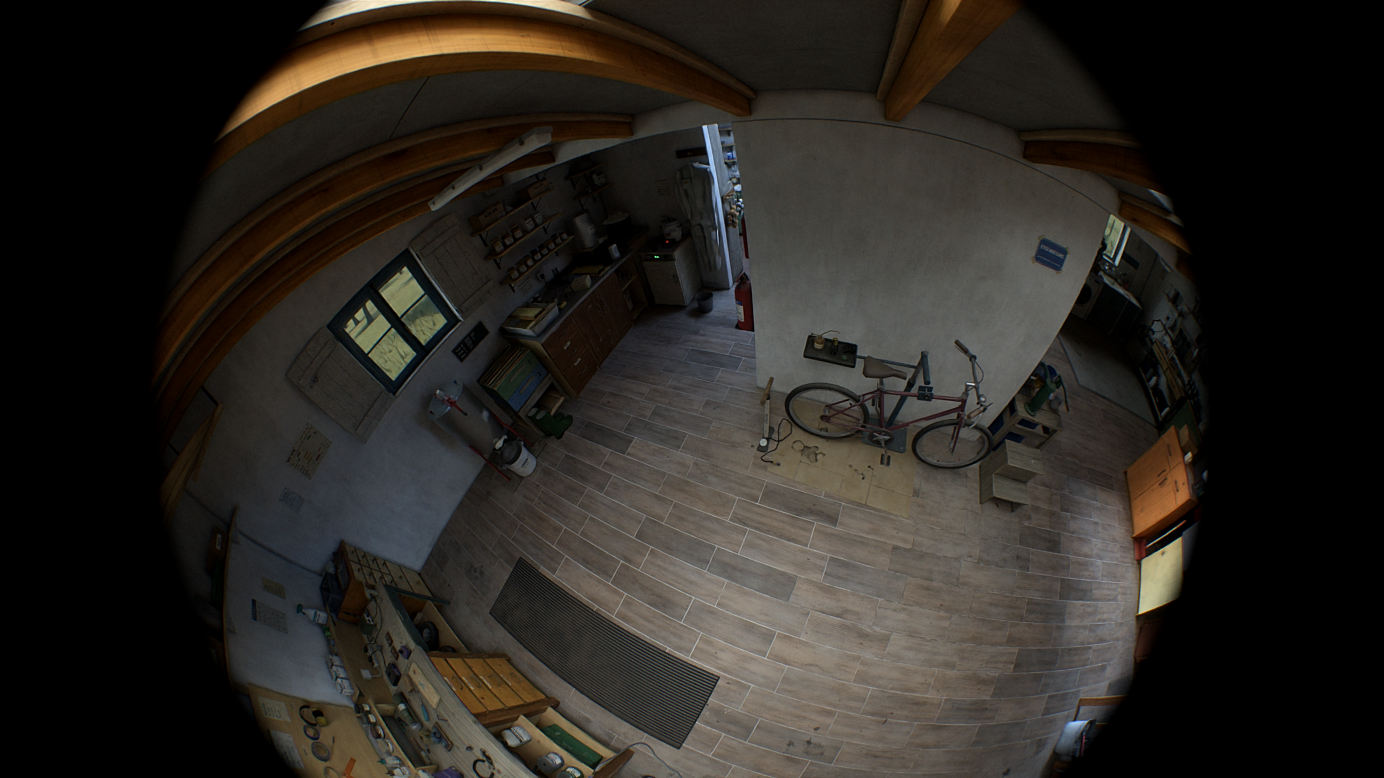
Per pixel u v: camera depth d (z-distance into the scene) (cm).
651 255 328.1
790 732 110.3
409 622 127.4
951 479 178.0
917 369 158.8
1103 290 141.8
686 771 103.3
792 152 112.2
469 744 65.9
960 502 165.5
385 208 86.1
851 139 93.4
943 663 105.1
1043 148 31.7
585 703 142.1
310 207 31.1
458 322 241.2
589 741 113.6
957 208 89.0
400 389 197.4
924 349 159.4
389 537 193.2
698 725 125.1
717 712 129.1
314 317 113.2
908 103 49.3
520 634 178.5
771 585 174.7
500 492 265.7
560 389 303.9
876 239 126.9
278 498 92.8
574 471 263.2
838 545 178.8
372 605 126.6
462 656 128.6
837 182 114.2
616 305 333.3
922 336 153.8
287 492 101.5
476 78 36.3
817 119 93.1
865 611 147.1
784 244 157.0
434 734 62.4
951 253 107.4
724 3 25.9
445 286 207.2
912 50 23.9
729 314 348.9
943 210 94.4
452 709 78.3
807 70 60.7
